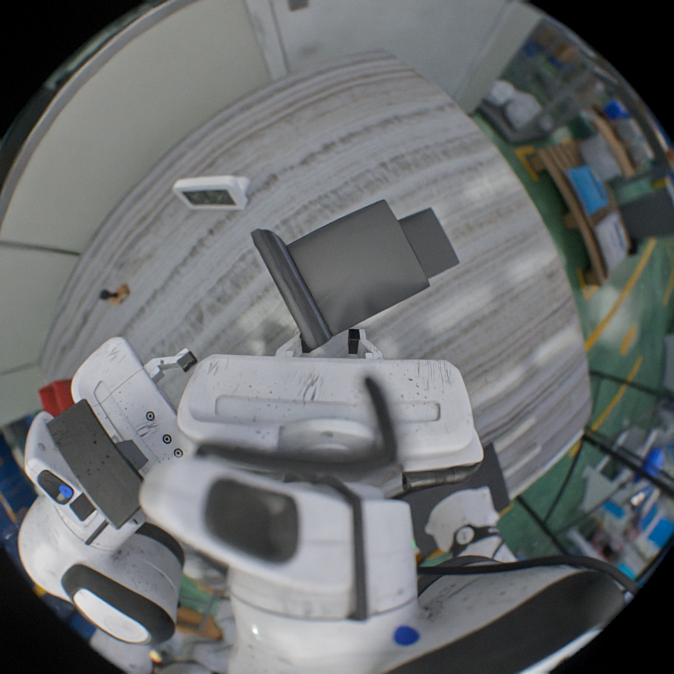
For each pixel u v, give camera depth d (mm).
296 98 330
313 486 86
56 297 477
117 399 134
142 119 264
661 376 1129
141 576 84
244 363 155
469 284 384
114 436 123
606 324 1095
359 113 336
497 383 409
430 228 264
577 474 1305
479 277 381
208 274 392
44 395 292
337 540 57
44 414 78
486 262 376
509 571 50
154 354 417
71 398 310
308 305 171
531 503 1337
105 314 407
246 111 335
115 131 234
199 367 147
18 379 442
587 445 1255
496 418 420
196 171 359
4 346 282
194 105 329
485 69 427
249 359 158
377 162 355
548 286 376
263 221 377
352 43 301
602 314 1087
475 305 389
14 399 448
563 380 405
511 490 443
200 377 140
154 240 382
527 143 928
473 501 386
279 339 406
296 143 351
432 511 428
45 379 453
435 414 132
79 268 391
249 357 160
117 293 376
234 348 410
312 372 152
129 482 72
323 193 367
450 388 144
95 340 418
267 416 128
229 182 293
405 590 52
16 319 309
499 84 662
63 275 447
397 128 340
